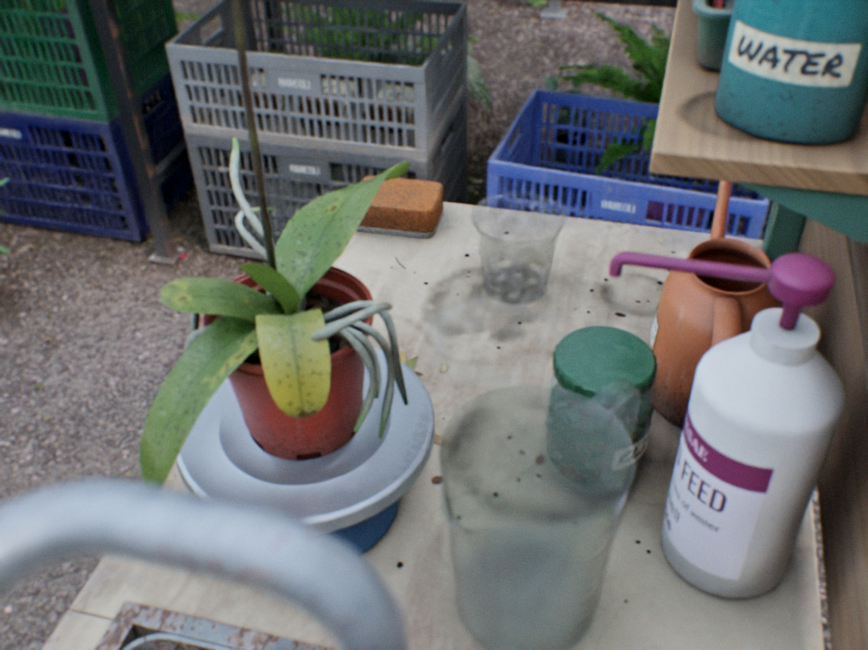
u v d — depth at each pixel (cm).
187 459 61.6
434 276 92.3
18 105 223.8
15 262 236.8
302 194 239.6
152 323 215.4
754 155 53.5
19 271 232.7
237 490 59.3
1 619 154.8
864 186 52.2
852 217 54.1
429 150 203.3
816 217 54.7
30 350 209.5
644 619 61.3
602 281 91.0
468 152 277.9
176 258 235.6
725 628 60.7
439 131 210.0
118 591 64.0
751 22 52.0
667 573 64.1
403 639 23.5
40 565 22.8
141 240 241.6
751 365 52.7
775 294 50.0
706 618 61.3
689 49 65.7
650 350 65.7
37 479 178.8
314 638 60.7
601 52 334.7
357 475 60.1
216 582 64.3
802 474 54.5
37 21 207.6
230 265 234.2
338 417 59.4
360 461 61.1
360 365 58.8
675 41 66.9
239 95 220.0
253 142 51.6
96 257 238.3
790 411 51.8
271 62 197.6
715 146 54.5
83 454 183.5
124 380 200.8
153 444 52.3
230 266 233.5
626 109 224.4
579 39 344.2
